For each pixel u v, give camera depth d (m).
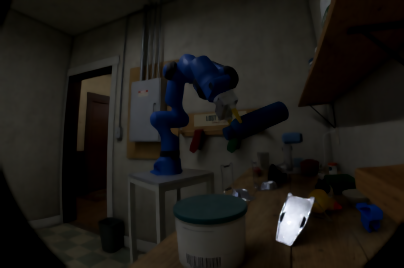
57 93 2.519
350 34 0.372
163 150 1.180
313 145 1.464
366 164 0.744
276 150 1.552
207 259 0.319
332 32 0.366
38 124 2.233
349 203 0.602
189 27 2.057
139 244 1.808
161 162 1.152
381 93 0.579
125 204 1.963
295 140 1.193
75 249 1.678
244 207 0.375
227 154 1.684
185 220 0.338
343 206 0.585
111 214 1.987
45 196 2.161
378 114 0.614
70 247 1.696
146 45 2.226
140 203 1.902
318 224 0.486
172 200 1.787
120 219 1.912
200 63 0.692
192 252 0.328
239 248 0.343
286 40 1.675
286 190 0.838
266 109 0.628
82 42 2.696
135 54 2.262
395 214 0.081
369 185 0.121
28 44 2.169
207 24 1.985
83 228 2.200
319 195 0.557
